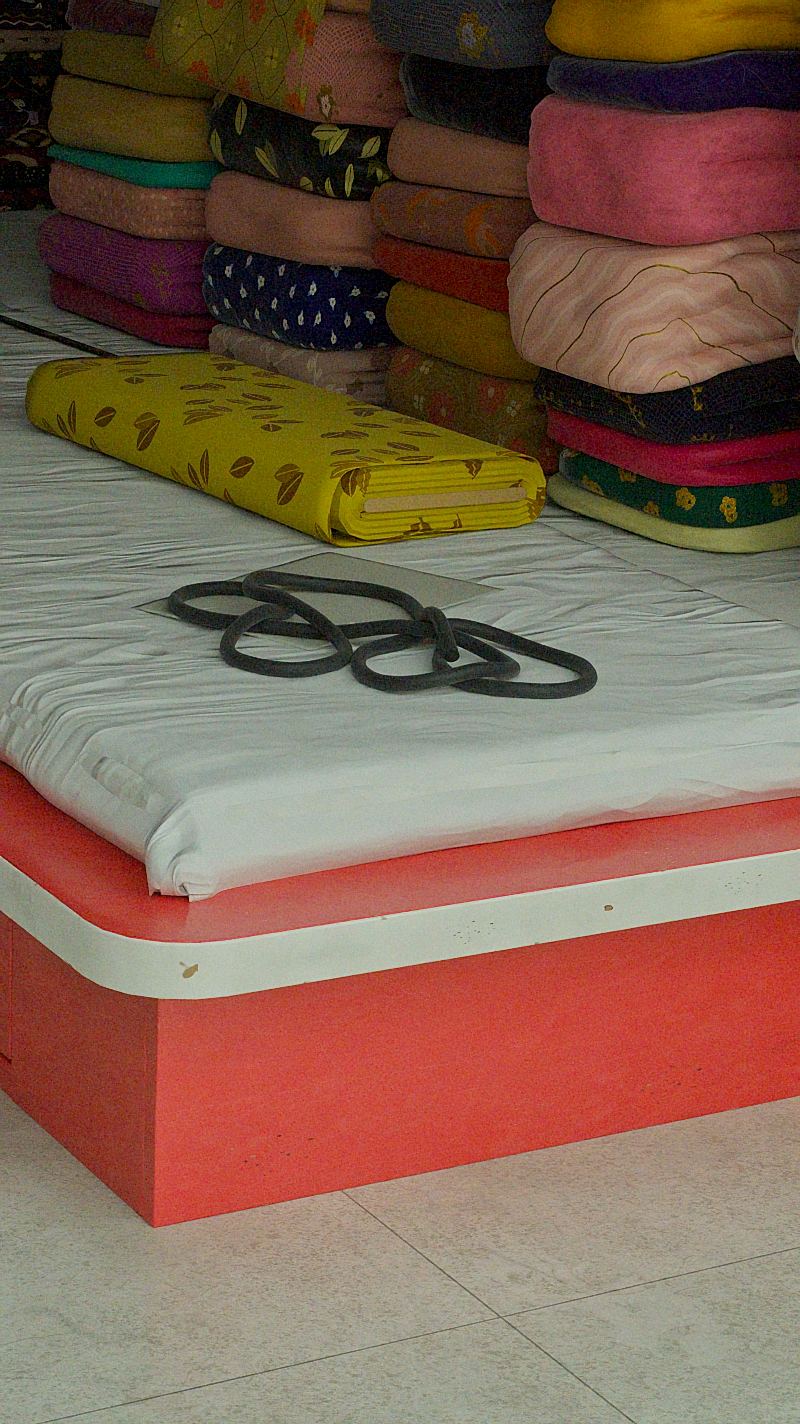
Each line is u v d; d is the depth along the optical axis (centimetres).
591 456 293.6
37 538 279.5
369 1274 215.0
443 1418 196.8
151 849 214.9
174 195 364.0
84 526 284.3
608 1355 205.4
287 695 237.5
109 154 375.9
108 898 214.8
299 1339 205.8
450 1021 228.0
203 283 359.0
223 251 352.8
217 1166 221.4
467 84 309.8
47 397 316.4
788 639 257.6
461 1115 230.7
